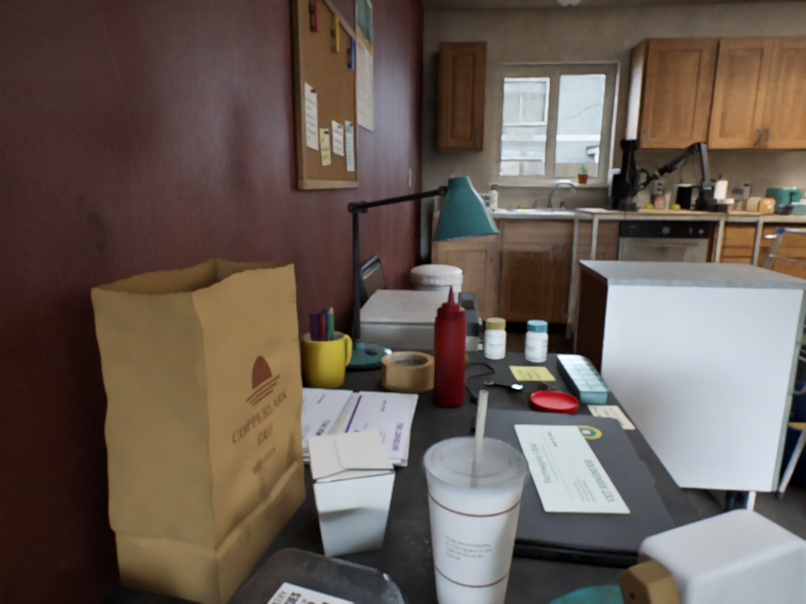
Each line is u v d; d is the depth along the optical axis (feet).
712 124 12.640
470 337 4.507
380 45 7.121
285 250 3.525
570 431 2.580
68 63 1.560
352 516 1.791
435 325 3.005
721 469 5.664
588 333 6.208
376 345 3.937
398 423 2.725
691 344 5.421
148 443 1.571
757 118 12.515
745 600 0.625
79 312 1.635
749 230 12.183
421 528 1.981
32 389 1.462
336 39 4.392
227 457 1.584
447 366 2.991
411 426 2.813
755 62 12.290
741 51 12.287
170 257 2.136
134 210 1.894
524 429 2.598
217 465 1.541
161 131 2.048
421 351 4.073
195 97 2.297
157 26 2.002
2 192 1.350
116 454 1.595
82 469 1.667
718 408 5.532
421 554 1.842
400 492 2.211
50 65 1.493
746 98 12.457
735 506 5.968
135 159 1.891
